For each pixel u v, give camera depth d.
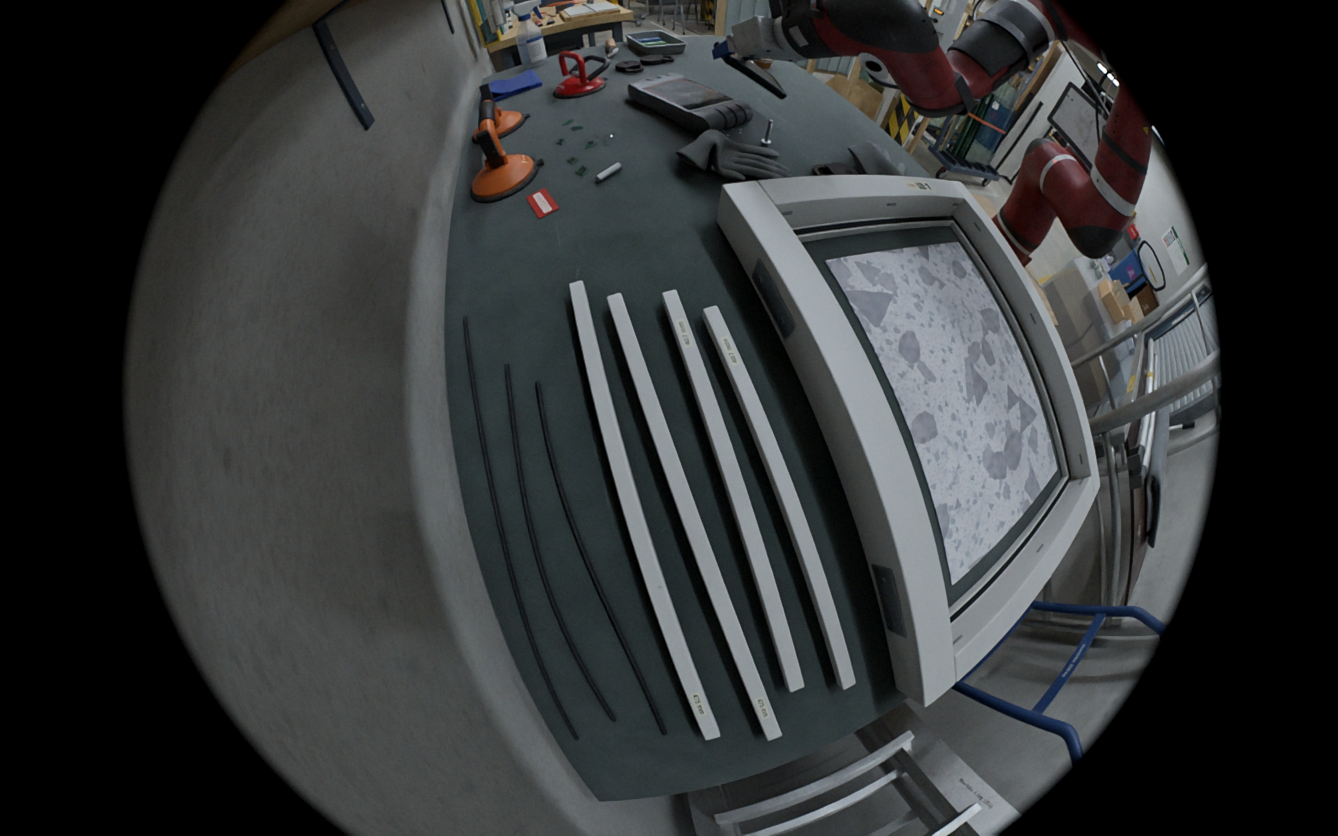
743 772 0.192
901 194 0.342
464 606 0.232
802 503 0.287
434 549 0.229
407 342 0.280
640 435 0.306
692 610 0.258
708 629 0.252
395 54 0.192
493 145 0.346
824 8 0.166
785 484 0.273
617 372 0.324
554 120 0.476
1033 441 0.296
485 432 0.304
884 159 0.393
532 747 0.185
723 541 0.277
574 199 0.398
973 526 0.269
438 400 0.320
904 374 0.324
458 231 0.388
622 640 0.245
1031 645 0.394
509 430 0.306
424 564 0.208
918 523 0.222
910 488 0.231
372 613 0.128
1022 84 0.742
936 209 0.385
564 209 0.393
